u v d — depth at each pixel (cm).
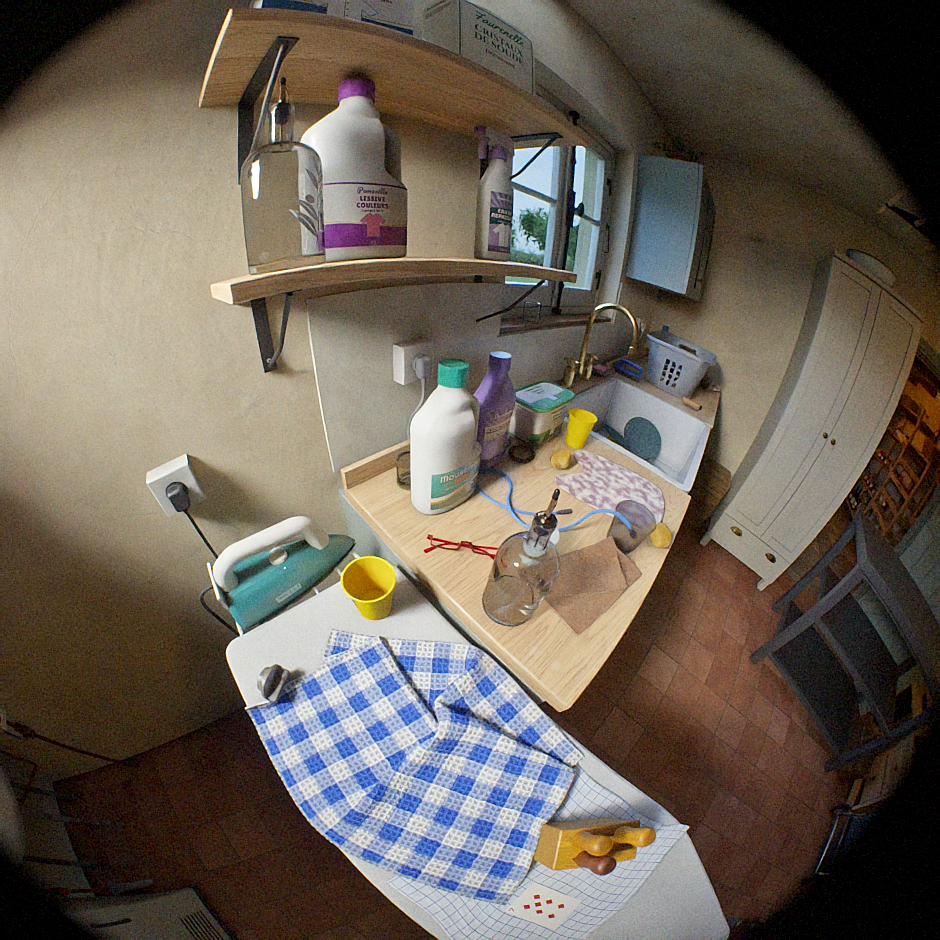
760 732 61.6
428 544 56.4
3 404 17.2
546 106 23.7
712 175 75.6
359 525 70.6
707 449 170.7
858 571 40.9
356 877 47.2
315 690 38.0
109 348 28.1
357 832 22.2
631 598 46.1
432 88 21.4
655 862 12.4
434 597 53.1
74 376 25.7
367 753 31.4
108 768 51.8
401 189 30.4
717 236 99.9
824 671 57.8
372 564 47.7
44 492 27.3
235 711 94.1
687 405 113.8
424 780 28.7
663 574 147.2
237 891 30.4
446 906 13.5
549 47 24.0
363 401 64.2
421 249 52.5
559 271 48.4
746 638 104.9
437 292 60.0
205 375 41.3
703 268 110.0
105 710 48.5
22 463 22.7
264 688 33.3
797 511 96.6
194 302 34.0
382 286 52.8
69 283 18.7
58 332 20.8
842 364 52.6
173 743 75.0
